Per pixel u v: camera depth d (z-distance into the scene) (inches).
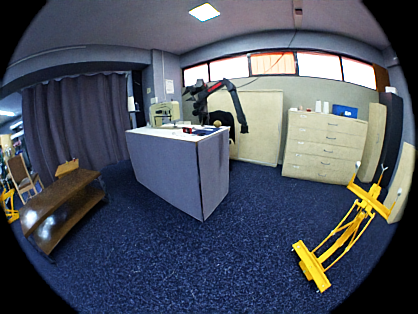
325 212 31.10
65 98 48.35
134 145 55.24
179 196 43.52
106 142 81.82
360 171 37.19
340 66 36.96
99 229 31.25
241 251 27.77
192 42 77.97
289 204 42.32
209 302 13.26
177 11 39.97
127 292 12.32
